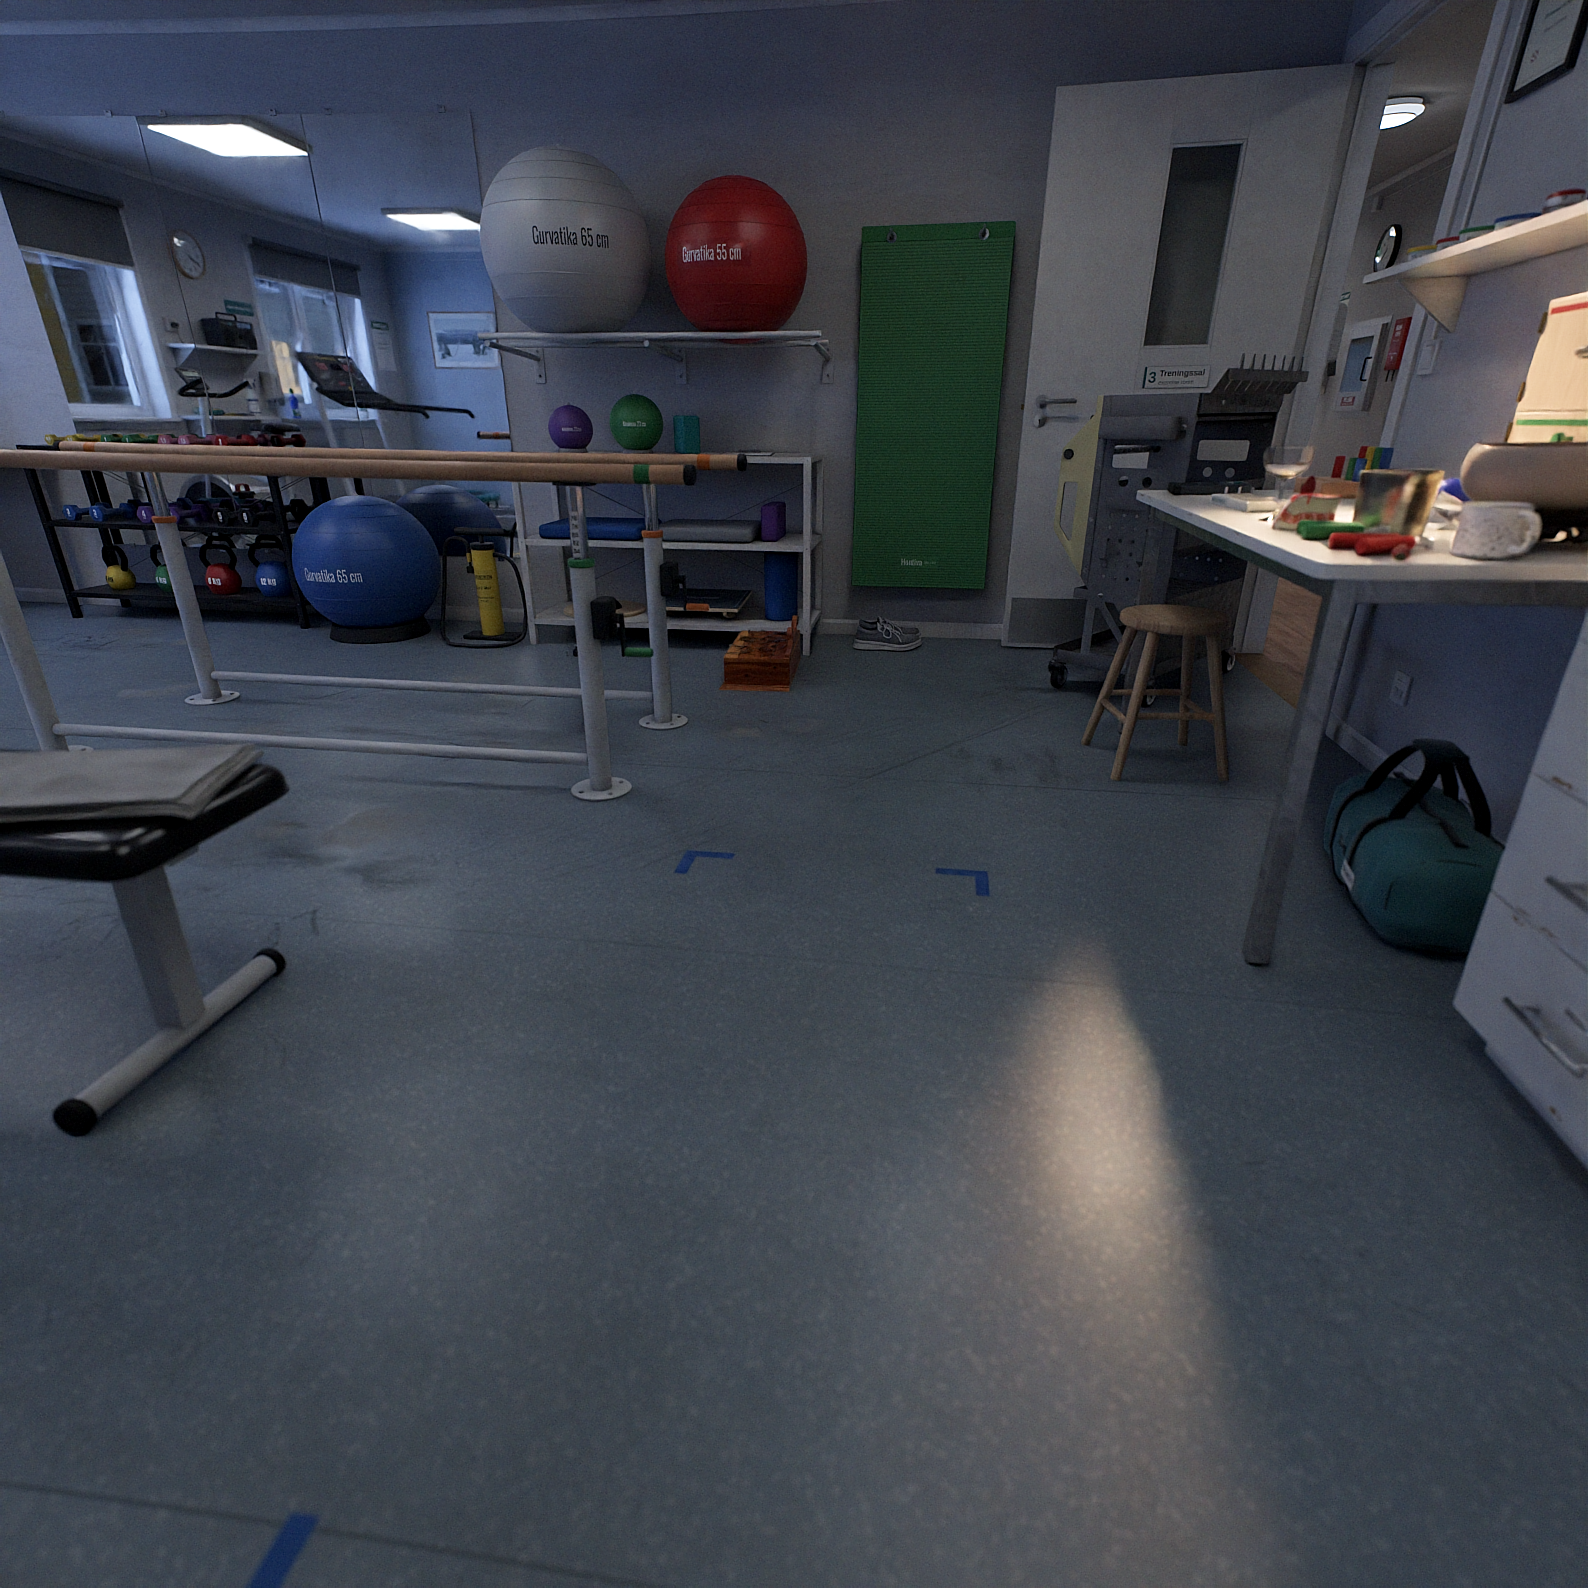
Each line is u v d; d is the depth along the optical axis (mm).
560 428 3914
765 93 3651
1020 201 3652
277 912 1943
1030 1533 878
